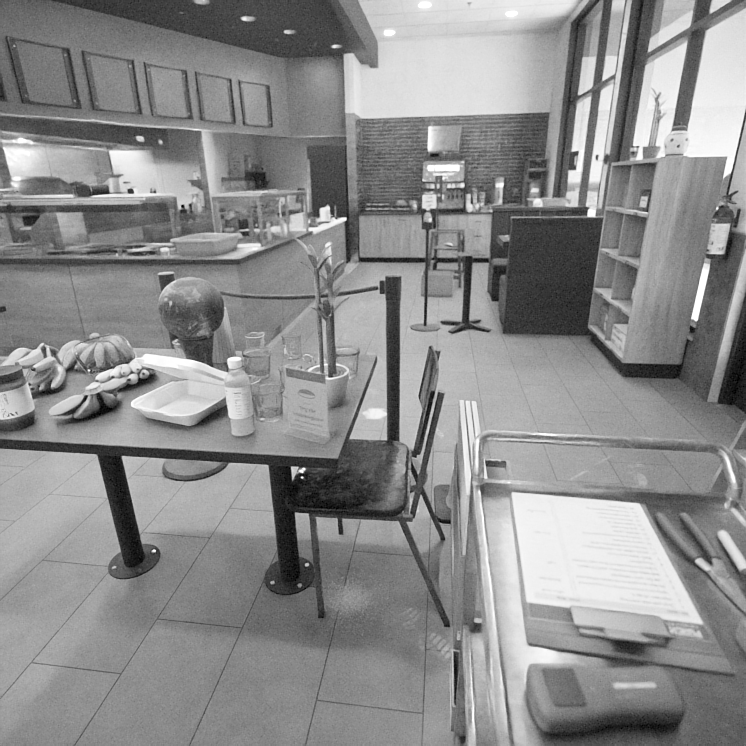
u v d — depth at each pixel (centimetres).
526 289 452.8
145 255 388.9
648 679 52.6
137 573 186.3
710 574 69.8
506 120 849.9
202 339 161.3
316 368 149.6
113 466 174.3
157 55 636.1
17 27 515.0
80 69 569.0
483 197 867.3
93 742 130.5
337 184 852.0
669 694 51.1
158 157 1128.1
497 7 676.0
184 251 381.4
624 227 367.0
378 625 163.5
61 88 557.5
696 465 250.9
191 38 668.0
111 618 167.8
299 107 822.6
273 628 163.0
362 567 188.2
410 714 136.0
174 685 145.0
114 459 173.9
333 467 119.9
